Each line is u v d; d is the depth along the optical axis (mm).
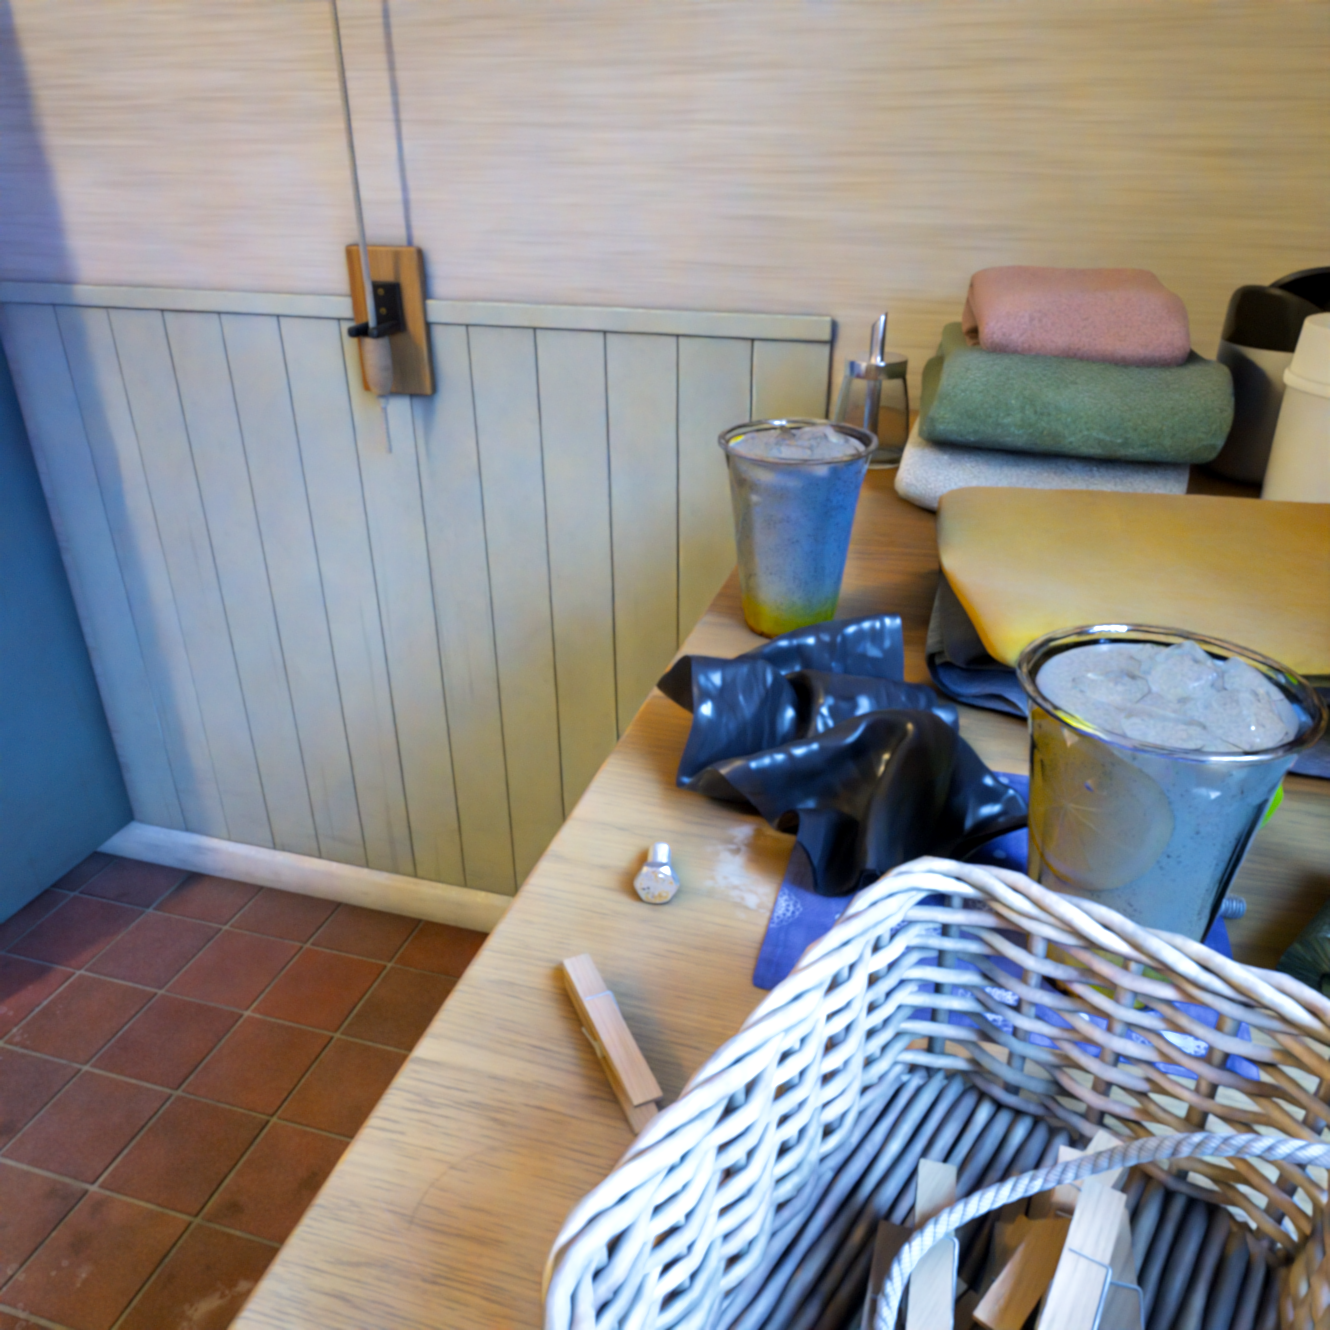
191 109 1331
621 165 1212
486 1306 302
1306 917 446
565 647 1510
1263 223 1061
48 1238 1305
